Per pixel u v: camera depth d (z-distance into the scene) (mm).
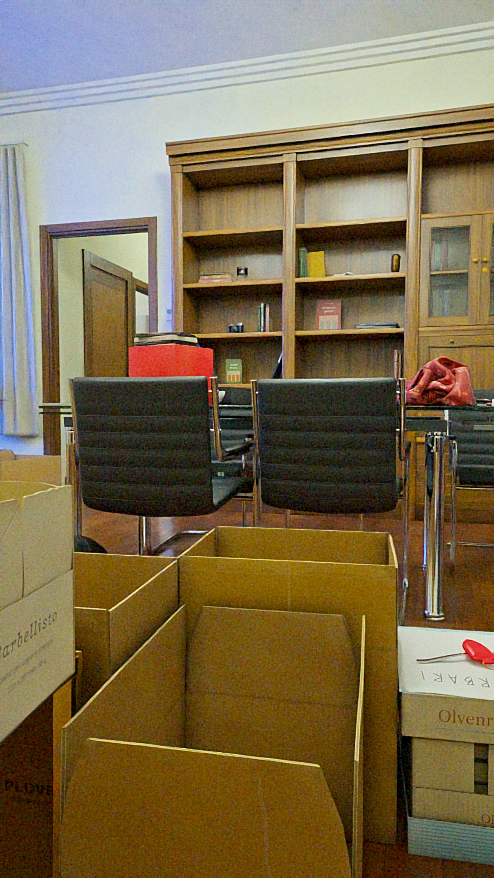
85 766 664
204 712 1104
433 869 1021
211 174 4410
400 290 4351
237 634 1083
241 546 1384
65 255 5764
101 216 4923
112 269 6609
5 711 592
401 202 4322
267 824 627
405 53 4253
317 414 1998
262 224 4580
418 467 4057
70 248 5845
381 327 4150
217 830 638
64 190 4994
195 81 4624
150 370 2347
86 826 668
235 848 636
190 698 1108
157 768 647
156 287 4813
